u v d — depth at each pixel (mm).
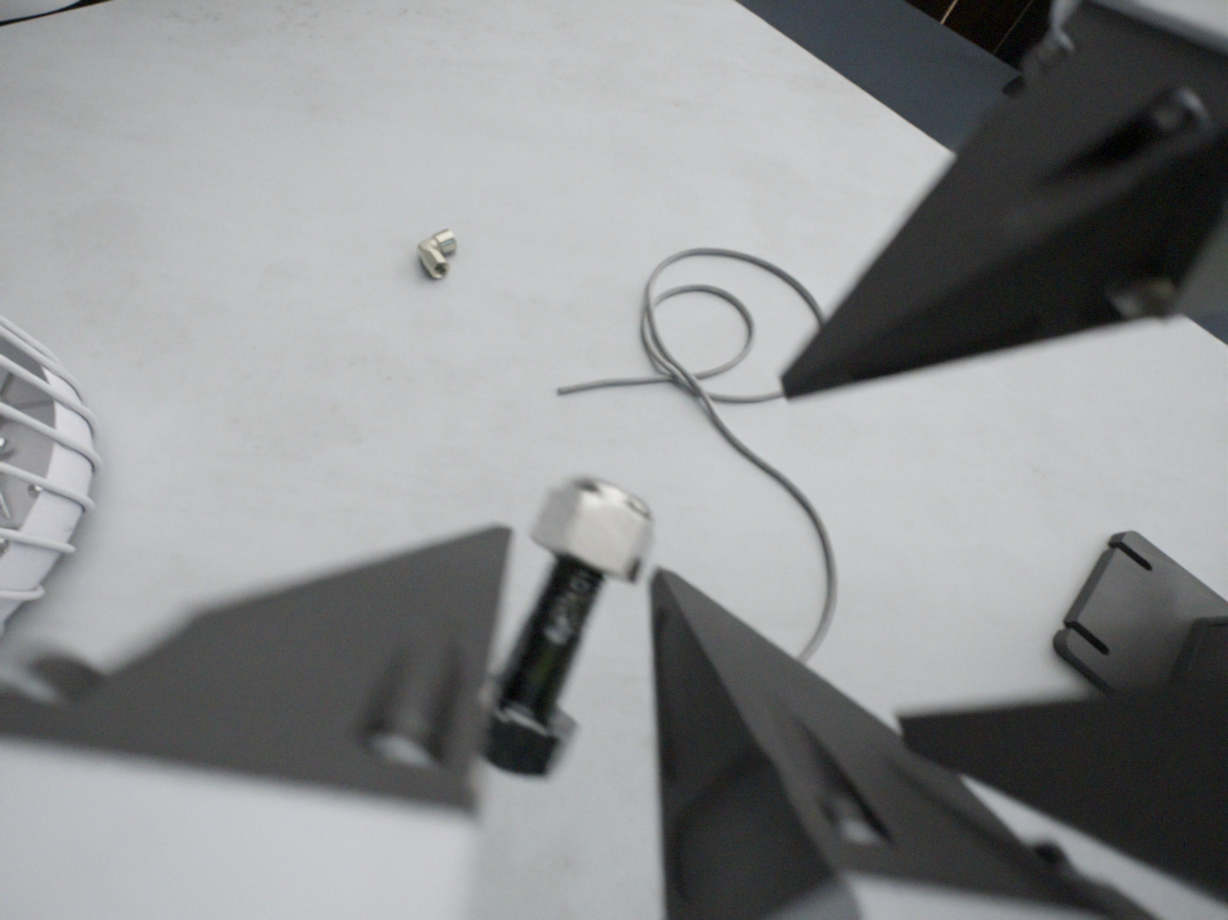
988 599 342
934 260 78
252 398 354
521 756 78
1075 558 360
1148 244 70
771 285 443
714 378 396
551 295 416
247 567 307
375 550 318
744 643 80
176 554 307
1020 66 1023
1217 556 371
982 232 74
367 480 337
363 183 449
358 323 387
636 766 283
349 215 432
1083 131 69
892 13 661
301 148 460
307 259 408
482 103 509
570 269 429
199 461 332
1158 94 63
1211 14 61
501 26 568
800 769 58
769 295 437
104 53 489
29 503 305
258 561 309
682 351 404
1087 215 65
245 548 312
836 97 570
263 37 521
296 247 412
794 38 614
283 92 489
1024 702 51
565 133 502
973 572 349
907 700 310
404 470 342
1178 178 62
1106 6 73
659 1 621
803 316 431
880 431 390
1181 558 368
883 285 84
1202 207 64
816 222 481
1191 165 61
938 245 79
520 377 381
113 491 319
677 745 74
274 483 330
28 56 477
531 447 358
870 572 342
